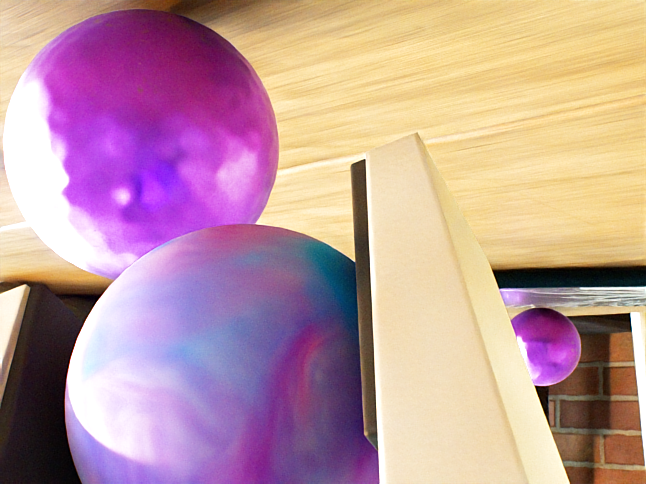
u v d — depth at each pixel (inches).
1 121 9.26
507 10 6.44
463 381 2.97
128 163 5.69
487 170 10.46
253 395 3.52
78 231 5.91
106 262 6.08
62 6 6.59
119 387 3.64
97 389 3.71
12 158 6.03
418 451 2.88
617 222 12.93
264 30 6.89
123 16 6.09
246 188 6.08
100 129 5.68
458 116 8.70
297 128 9.21
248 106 6.07
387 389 3.09
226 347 3.56
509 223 13.20
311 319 3.67
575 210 12.28
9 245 16.16
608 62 7.31
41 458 4.02
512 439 2.76
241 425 3.50
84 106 5.71
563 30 6.74
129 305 3.78
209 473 3.52
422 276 3.35
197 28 6.17
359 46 7.14
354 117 8.82
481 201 11.94
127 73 5.74
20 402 4.02
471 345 3.05
